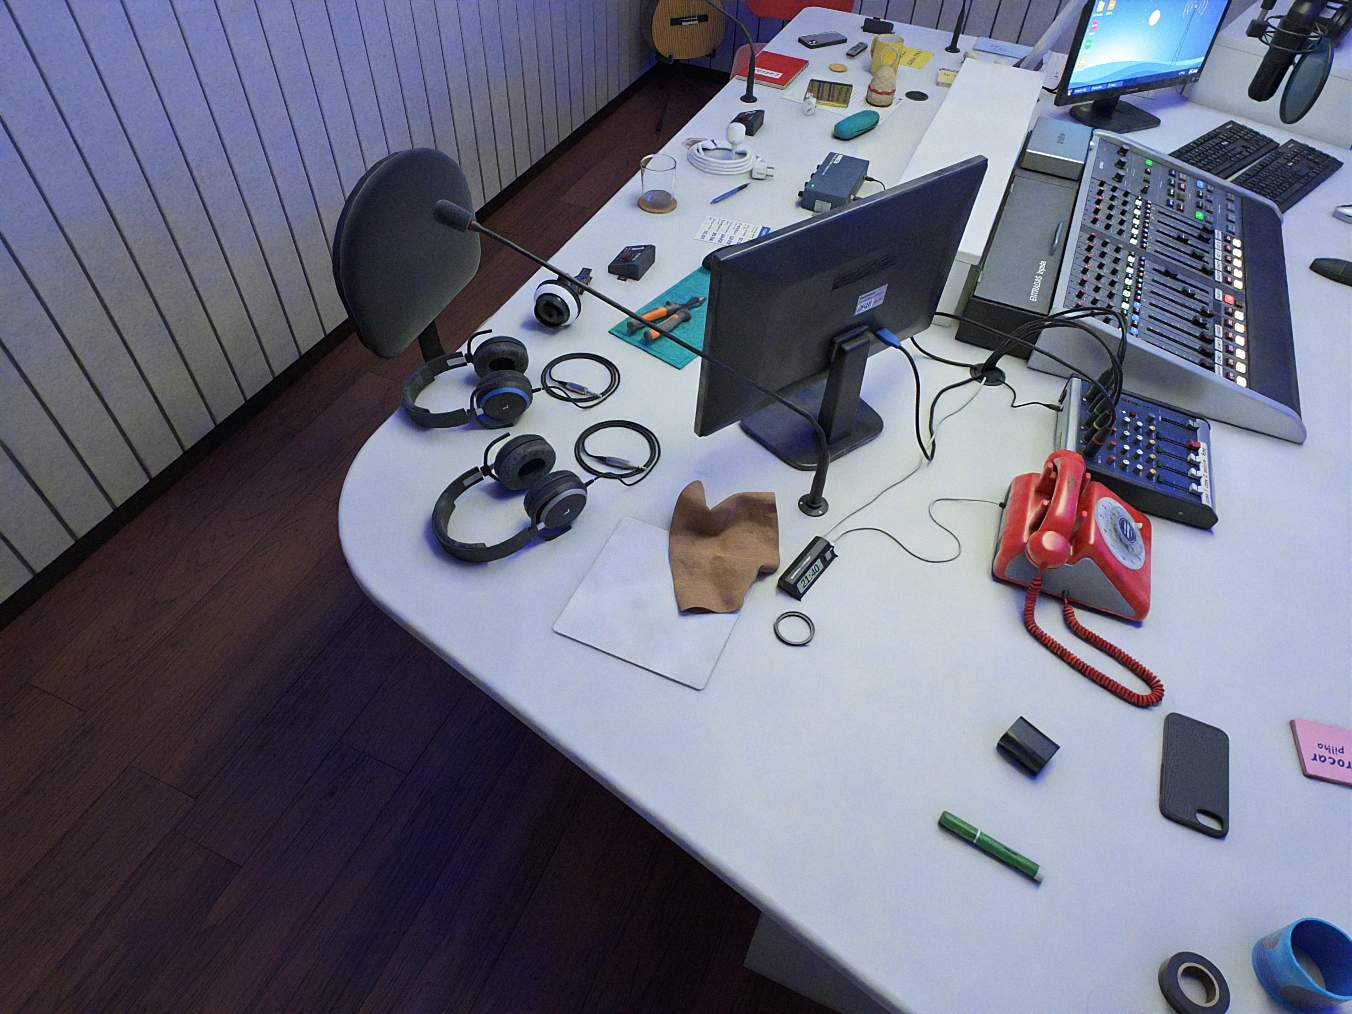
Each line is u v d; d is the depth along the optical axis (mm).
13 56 1606
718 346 1132
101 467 2071
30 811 1699
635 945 1583
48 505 1980
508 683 1088
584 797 1768
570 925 1601
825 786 1014
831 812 993
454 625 1143
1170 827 999
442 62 2742
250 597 2066
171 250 2054
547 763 1814
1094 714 1095
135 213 1937
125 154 1870
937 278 1333
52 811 1701
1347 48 2283
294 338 2540
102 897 1598
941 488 1357
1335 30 2251
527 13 3083
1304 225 1986
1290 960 848
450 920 1598
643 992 1531
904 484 1359
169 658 1944
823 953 900
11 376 1799
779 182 2015
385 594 1172
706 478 1349
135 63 1825
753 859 953
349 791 1755
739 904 1639
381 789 1761
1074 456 1262
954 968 887
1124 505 1256
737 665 1121
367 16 2385
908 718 1080
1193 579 1253
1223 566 1273
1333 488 1396
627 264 1693
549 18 3225
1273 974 871
